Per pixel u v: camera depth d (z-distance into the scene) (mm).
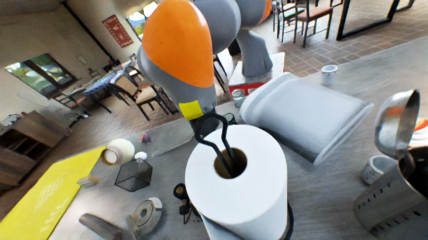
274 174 141
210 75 274
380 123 135
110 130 3120
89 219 450
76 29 5163
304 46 2574
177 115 2535
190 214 377
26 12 3979
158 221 395
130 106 3712
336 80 521
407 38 1808
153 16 209
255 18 476
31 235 525
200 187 159
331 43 2359
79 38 5360
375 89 437
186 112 288
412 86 401
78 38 5358
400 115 122
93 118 4125
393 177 170
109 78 3459
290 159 383
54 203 606
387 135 132
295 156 383
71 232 475
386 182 182
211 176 164
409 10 2213
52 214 563
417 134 273
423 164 186
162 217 399
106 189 558
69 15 4881
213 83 293
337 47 2219
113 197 516
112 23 5091
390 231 202
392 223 190
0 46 3386
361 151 336
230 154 158
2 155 2678
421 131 270
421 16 2009
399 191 163
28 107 3547
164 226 380
